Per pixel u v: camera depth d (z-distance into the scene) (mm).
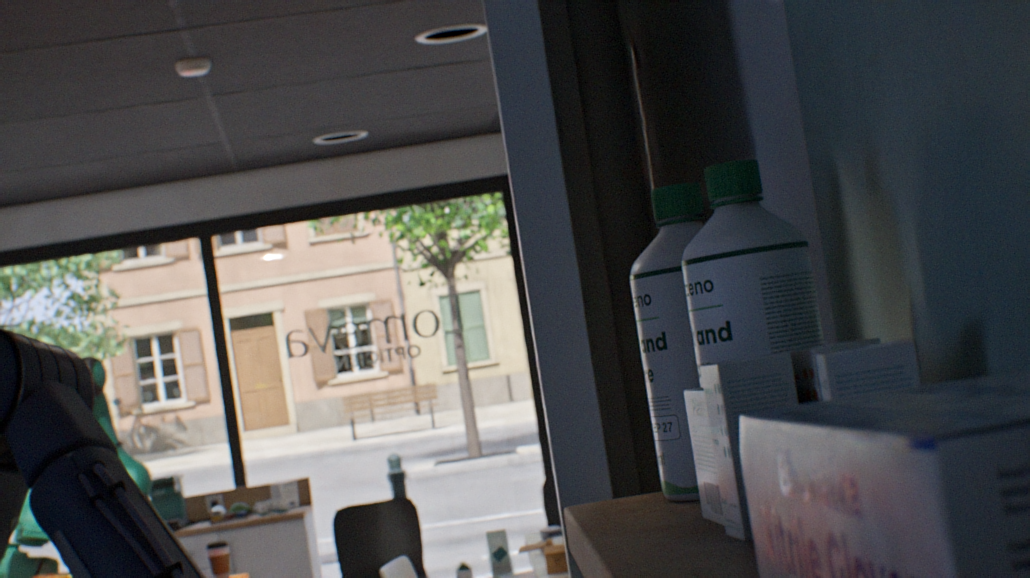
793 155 1249
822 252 1200
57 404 1287
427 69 6613
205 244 8693
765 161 1361
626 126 2230
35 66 5472
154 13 5006
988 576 347
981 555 347
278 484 8345
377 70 6470
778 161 1308
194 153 7833
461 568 8307
